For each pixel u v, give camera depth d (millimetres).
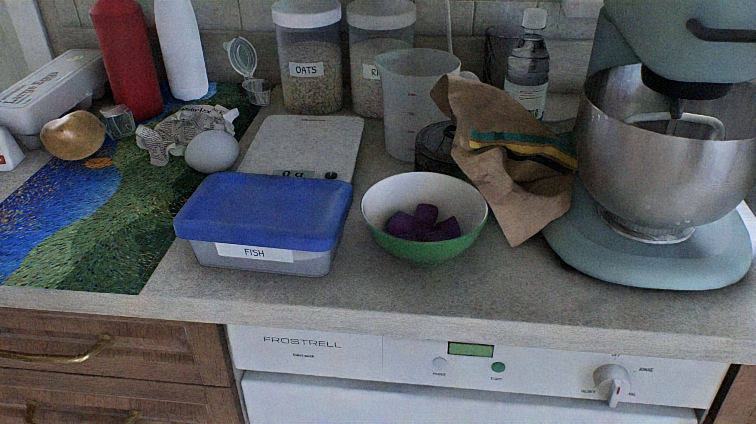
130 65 980
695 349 618
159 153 919
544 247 730
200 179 872
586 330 621
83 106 1070
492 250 726
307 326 667
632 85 728
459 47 1083
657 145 569
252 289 674
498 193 690
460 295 661
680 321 624
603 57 759
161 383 813
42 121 942
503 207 691
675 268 645
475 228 652
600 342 629
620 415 751
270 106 1081
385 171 885
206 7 1109
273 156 891
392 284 678
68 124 878
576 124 670
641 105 742
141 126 933
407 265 705
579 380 714
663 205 605
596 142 622
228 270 702
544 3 1035
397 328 652
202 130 922
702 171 568
